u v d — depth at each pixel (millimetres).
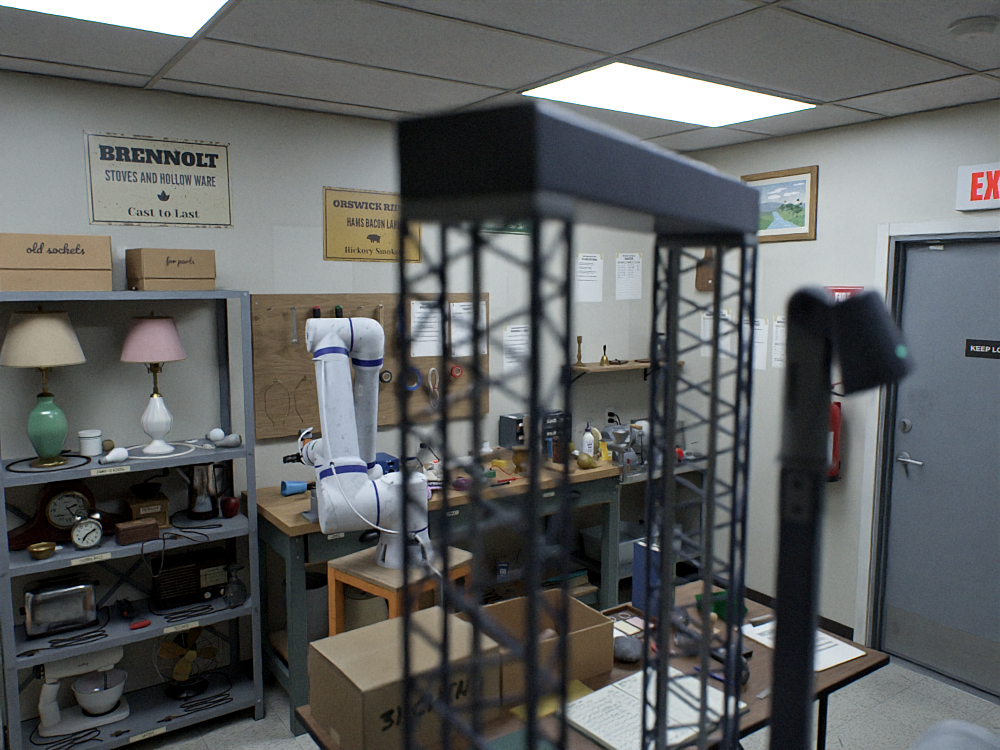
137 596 3318
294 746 3116
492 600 3992
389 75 2937
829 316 669
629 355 4829
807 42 2512
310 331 2687
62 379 3081
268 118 3440
